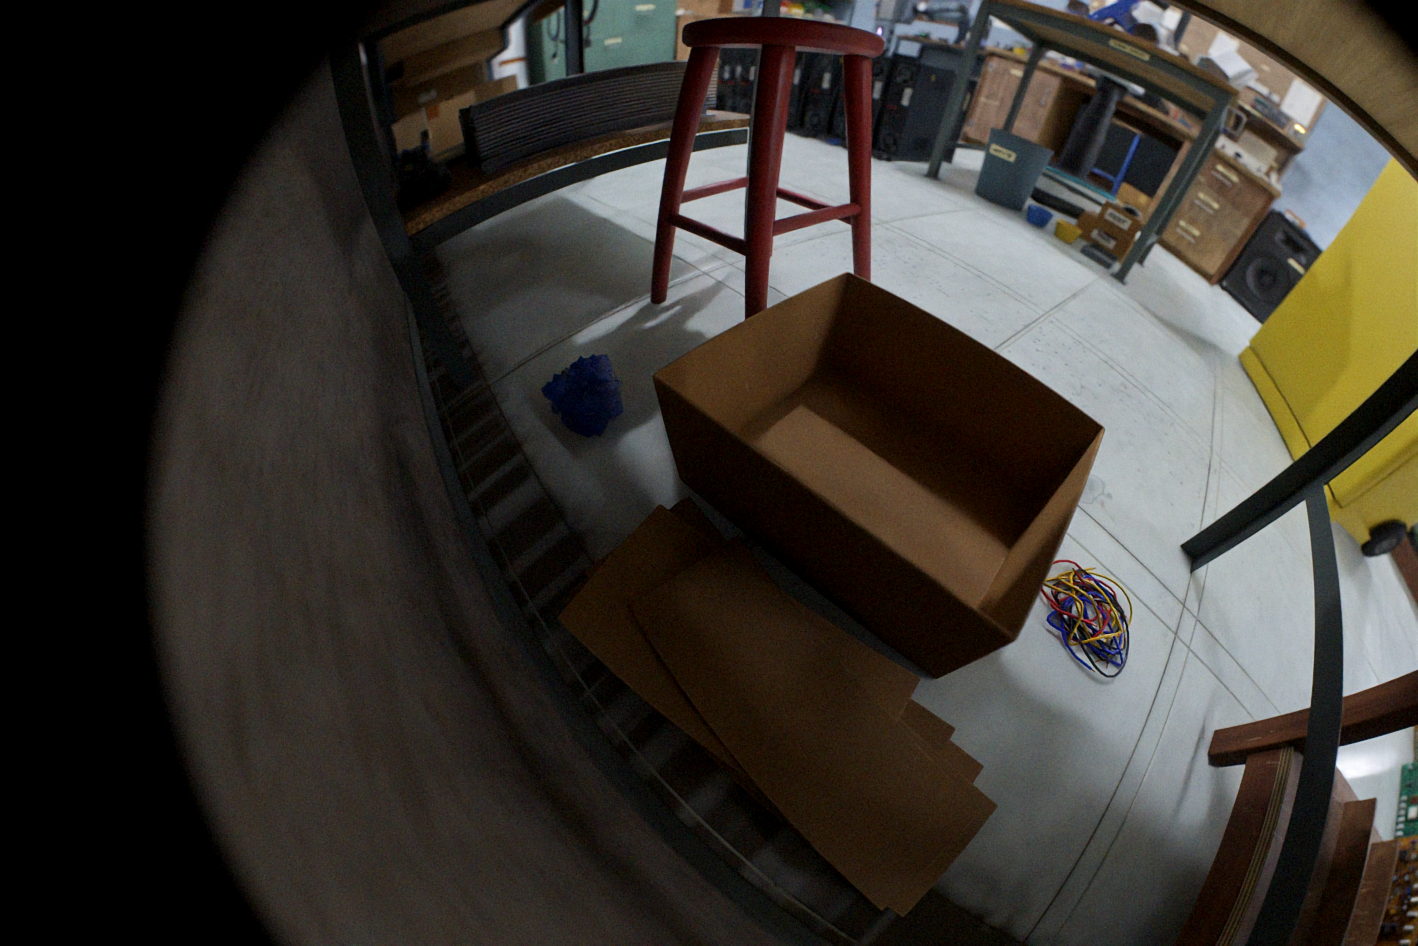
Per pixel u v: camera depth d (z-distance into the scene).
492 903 0.064
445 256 0.627
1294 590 0.599
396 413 0.238
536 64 1.088
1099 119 1.143
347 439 0.129
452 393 0.436
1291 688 0.477
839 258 0.769
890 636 0.383
